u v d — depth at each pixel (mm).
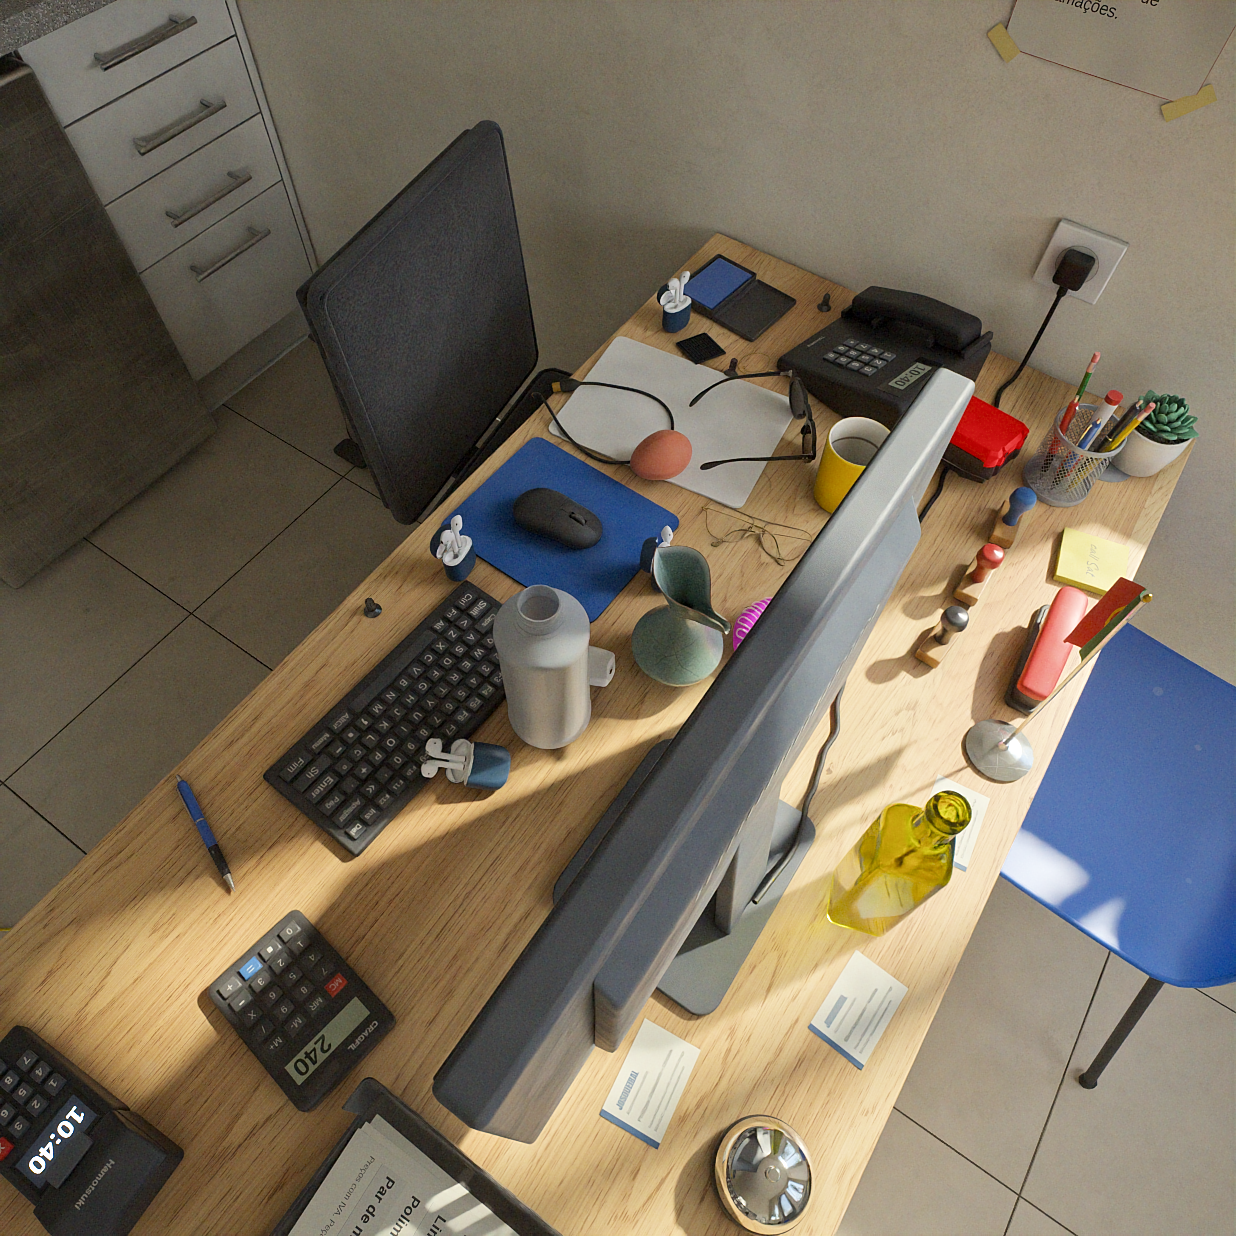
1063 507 1106
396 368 1194
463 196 1199
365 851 864
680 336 1252
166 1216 709
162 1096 752
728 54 1176
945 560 1060
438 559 1045
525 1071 389
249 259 1939
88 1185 673
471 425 1428
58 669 1776
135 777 1662
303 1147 735
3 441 1635
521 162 1519
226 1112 747
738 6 1124
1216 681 1276
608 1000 451
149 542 1941
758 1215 684
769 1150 700
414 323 1197
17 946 812
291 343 2253
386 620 1000
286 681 958
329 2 1510
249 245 1868
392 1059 771
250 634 1826
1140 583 1405
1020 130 1040
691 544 1064
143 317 1749
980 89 1034
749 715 471
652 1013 794
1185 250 1031
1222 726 1252
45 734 1703
